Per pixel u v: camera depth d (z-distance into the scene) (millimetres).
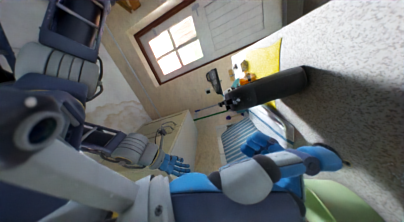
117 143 239
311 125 222
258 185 53
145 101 1613
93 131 239
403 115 104
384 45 103
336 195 175
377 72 113
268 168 58
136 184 53
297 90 192
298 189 59
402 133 108
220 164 580
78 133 136
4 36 147
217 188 57
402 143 110
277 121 327
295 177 65
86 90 176
